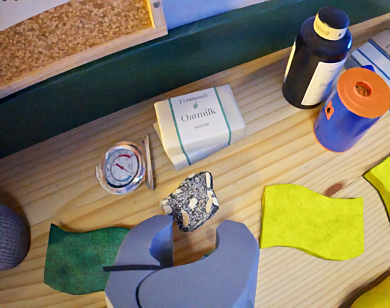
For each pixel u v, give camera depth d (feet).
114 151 0.944
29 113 0.821
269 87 1.302
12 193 0.822
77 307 0.672
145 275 0.375
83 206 0.878
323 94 1.183
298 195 0.965
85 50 0.813
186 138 0.924
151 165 1.020
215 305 0.340
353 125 0.972
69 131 1.021
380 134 1.255
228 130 0.967
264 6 1.136
